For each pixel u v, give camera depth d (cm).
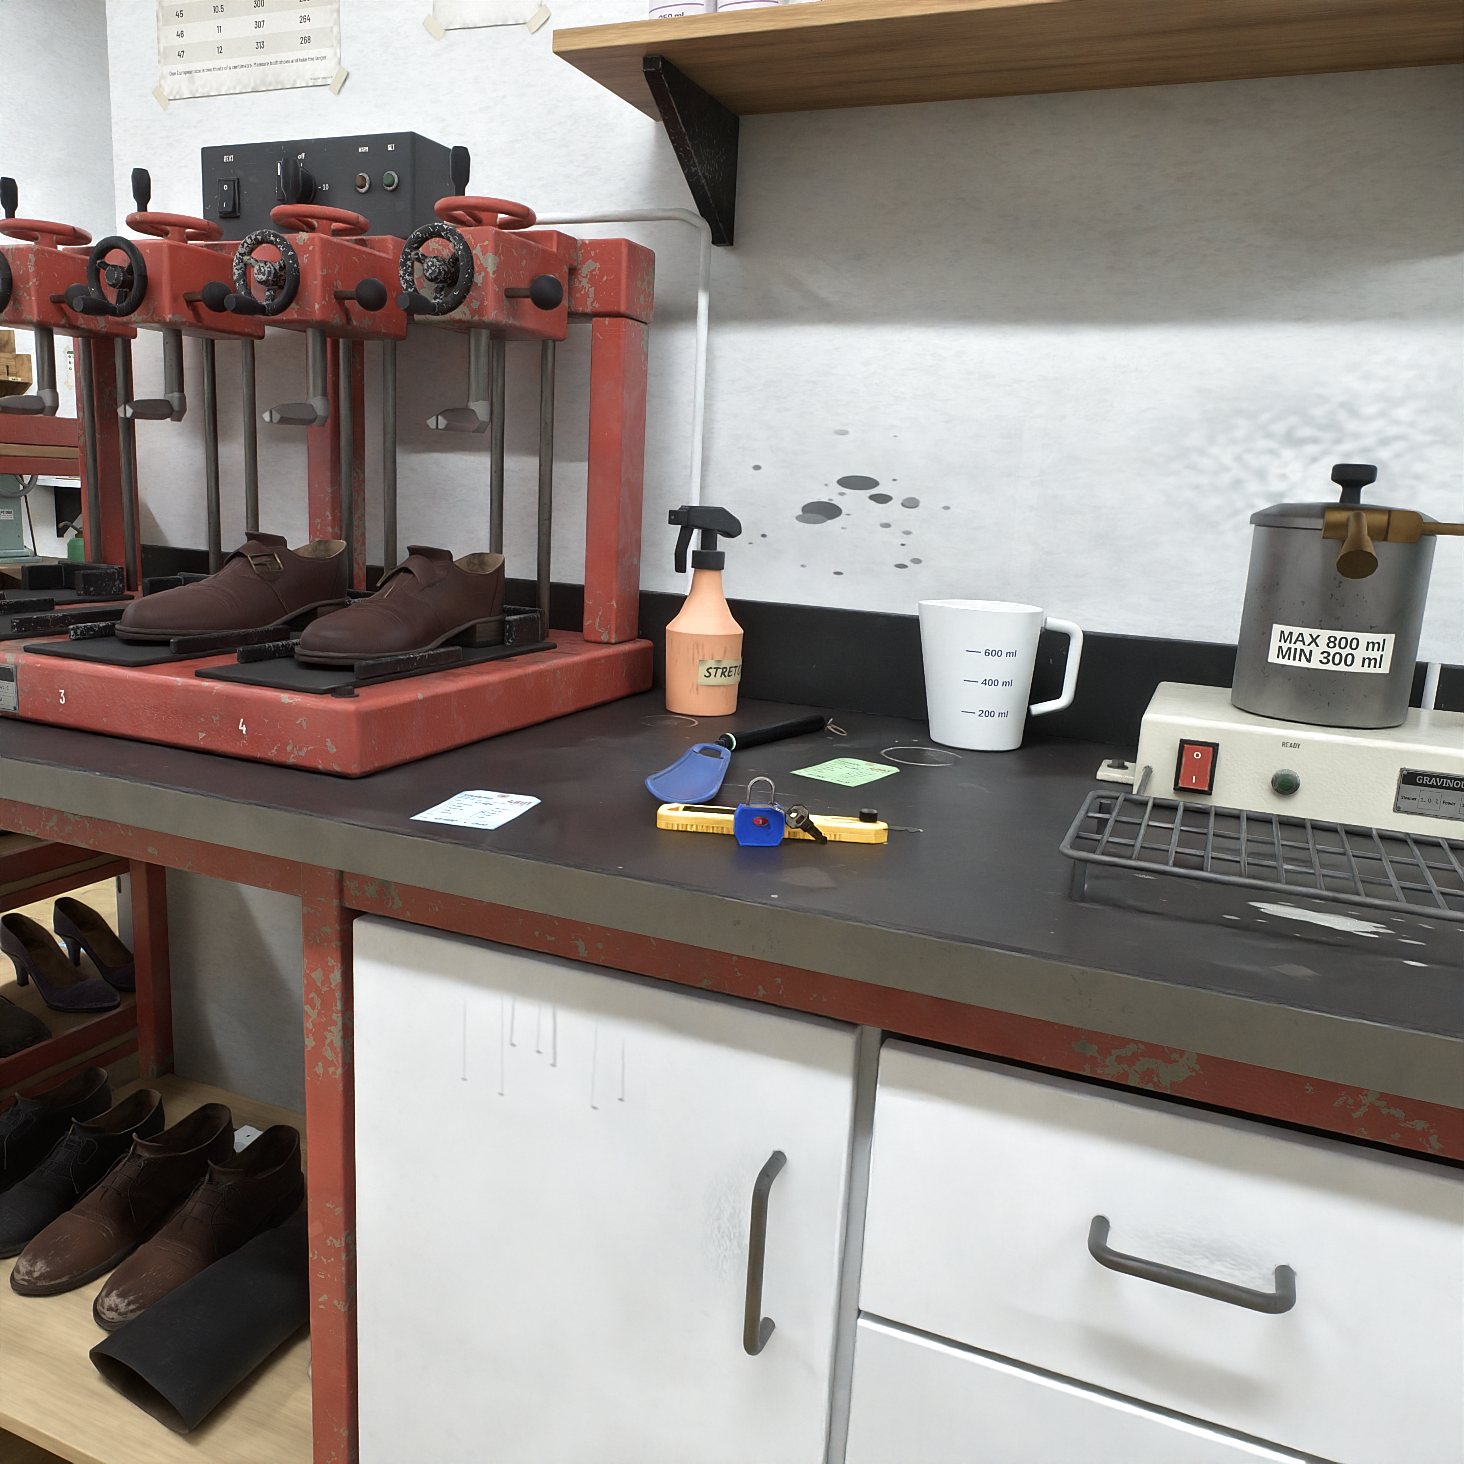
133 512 148.3
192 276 127.0
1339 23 94.8
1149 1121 66.0
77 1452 112.0
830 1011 73.1
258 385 158.0
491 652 115.1
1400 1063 57.3
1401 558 90.4
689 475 136.1
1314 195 107.8
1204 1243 65.9
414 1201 88.6
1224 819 93.4
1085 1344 69.7
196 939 179.8
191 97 154.3
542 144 136.4
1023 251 118.2
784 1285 77.1
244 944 176.0
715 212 124.5
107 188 398.0
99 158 394.0
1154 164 112.4
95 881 179.5
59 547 398.4
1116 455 117.9
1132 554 118.9
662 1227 80.1
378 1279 91.4
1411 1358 62.7
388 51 142.2
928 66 109.1
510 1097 83.4
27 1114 152.6
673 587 139.2
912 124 120.3
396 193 127.7
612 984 78.5
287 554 119.9
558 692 116.9
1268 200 109.2
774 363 130.0
